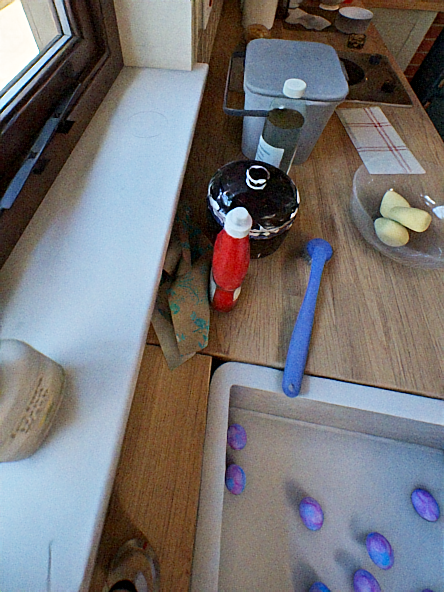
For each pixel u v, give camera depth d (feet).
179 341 1.450
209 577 1.051
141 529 1.102
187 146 1.674
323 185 2.182
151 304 1.119
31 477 0.810
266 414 1.926
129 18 1.998
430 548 1.572
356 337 1.522
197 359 1.459
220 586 1.493
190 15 1.922
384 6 4.735
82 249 1.254
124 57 2.210
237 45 3.574
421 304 1.629
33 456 0.837
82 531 0.747
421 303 1.632
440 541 1.587
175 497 1.155
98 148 1.658
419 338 1.519
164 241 1.283
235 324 1.563
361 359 1.458
